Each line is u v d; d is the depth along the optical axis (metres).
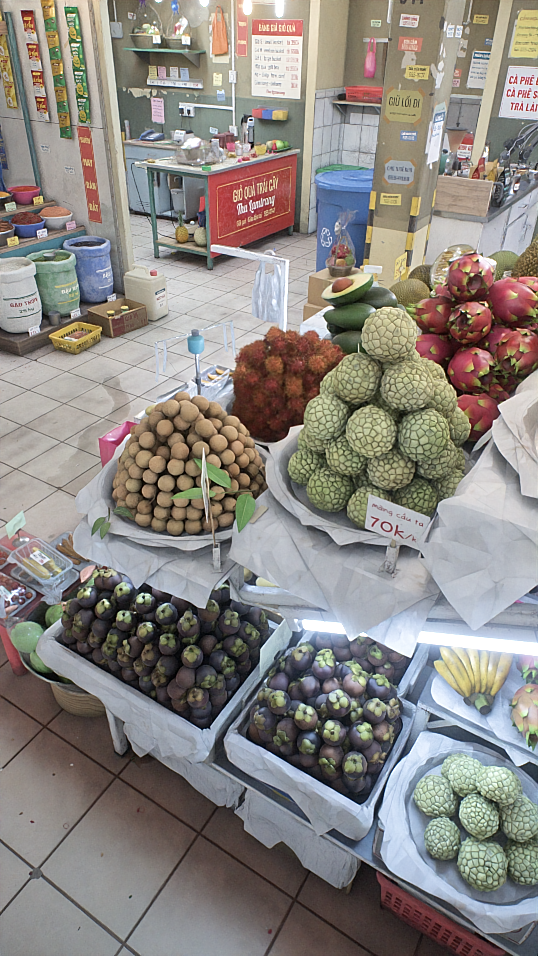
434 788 1.291
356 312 1.895
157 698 1.586
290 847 1.561
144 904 1.559
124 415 3.519
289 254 6.112
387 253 3.911
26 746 1.894
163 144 6.639
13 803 1.755
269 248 6.267
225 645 1.560
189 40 6.088
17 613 1.913
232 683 1.568
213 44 6.227
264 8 5.841
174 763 1.688
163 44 6.540
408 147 3.543
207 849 1.666
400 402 1.129
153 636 1.536
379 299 1.937
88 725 1.955
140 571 1.357
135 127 7.213
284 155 6.015
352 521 1.227
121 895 1.574
